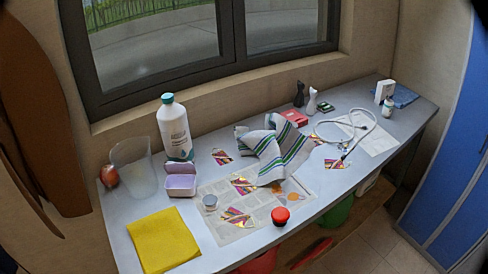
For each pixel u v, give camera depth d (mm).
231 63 925
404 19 1199
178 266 523
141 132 787
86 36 592
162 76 808
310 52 1103
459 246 880
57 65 522
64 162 559
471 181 788
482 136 684
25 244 686
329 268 1277
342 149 806
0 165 515
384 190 1423
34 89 428
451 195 927
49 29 454
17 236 648
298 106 1022
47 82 452
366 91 1149
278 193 686
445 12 886
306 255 1086
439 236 1032
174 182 732
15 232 636
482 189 720
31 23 408
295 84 1046
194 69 859
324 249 1138
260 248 557
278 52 1012
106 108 753
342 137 864
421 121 928
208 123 916
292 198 668
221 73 926
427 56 1166
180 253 546
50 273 828
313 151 814
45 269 800
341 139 845
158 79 806
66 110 523
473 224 784
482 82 610
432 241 1088
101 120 761
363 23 1075
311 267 1300
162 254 542
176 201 680
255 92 955
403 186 1694
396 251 1272
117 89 744
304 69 1027
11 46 335
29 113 440
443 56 1051
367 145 820
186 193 676
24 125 441
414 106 1034
